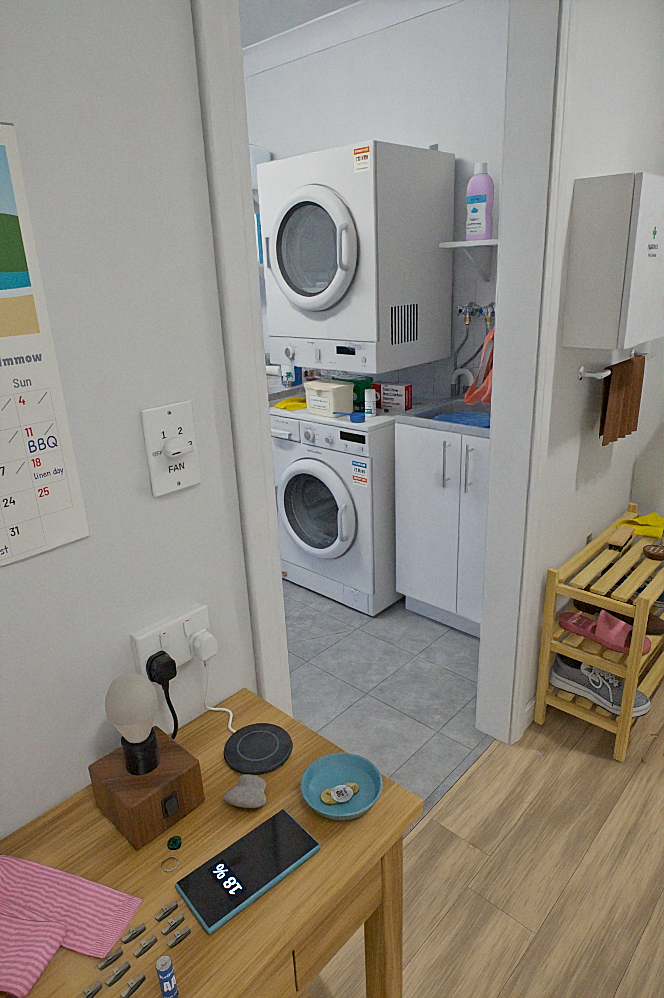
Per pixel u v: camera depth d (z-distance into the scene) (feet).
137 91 2.265
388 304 7.609
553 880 4.974
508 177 4.785
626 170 5.622
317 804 2.541
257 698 3.227
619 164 5.484
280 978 2.189
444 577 8.072
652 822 5.437
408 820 2.507
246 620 3.251
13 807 2.496
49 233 2.149
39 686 2.474
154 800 2.390
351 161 7.101
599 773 5.990
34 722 2.489
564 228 4.958
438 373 9.179
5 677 2.363
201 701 3.136
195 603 2.965
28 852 2.404
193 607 2.930
